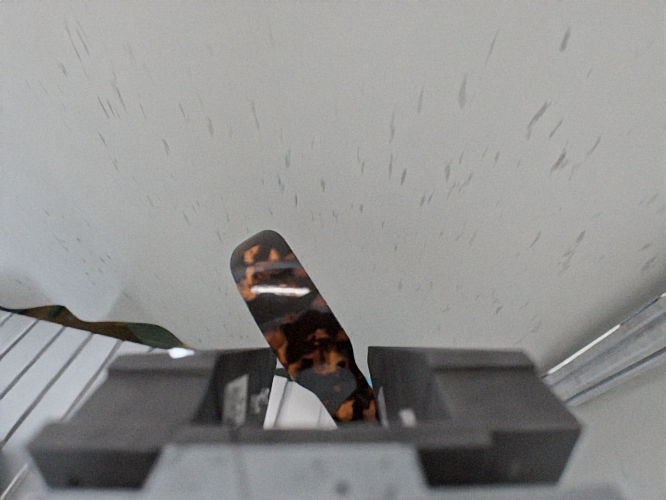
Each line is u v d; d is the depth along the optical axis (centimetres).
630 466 19.2
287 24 12.0
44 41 14.2
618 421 20.9
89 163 19.8
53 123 18.2
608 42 10.7
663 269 15.3
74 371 38.9
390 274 22.7
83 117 17.0
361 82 13.3
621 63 10.9
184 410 5.6
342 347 12.9
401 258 21.3
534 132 13.5
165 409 5.6
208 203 19.1
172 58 13.1
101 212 23.9
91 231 28.9
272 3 11.5
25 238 31.2
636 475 18.8
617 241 14.9
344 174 16.9
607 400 22.8
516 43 11.4
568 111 12.5
